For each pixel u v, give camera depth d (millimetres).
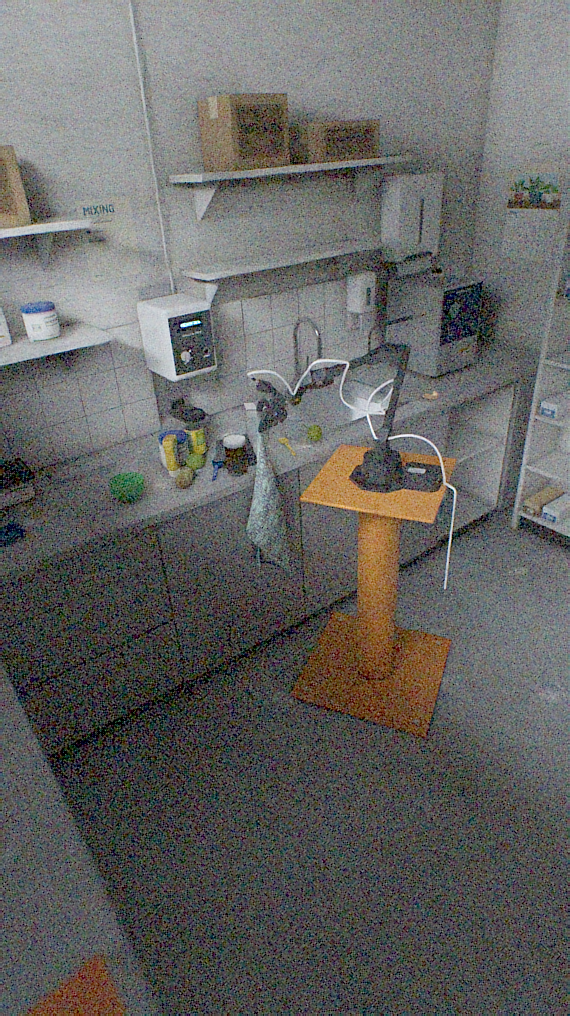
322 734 2209
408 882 1746
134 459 2284
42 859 979
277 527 2160
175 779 2087
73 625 1922
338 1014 1496
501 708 2255
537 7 2583
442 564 3049
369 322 2832
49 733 2035
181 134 2104
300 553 2435
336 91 2388
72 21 1800
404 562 2912
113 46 1884
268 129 2047
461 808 1928
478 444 3048
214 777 2084
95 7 1820
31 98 1811
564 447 3157
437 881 1743
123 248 2138
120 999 810
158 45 1956
